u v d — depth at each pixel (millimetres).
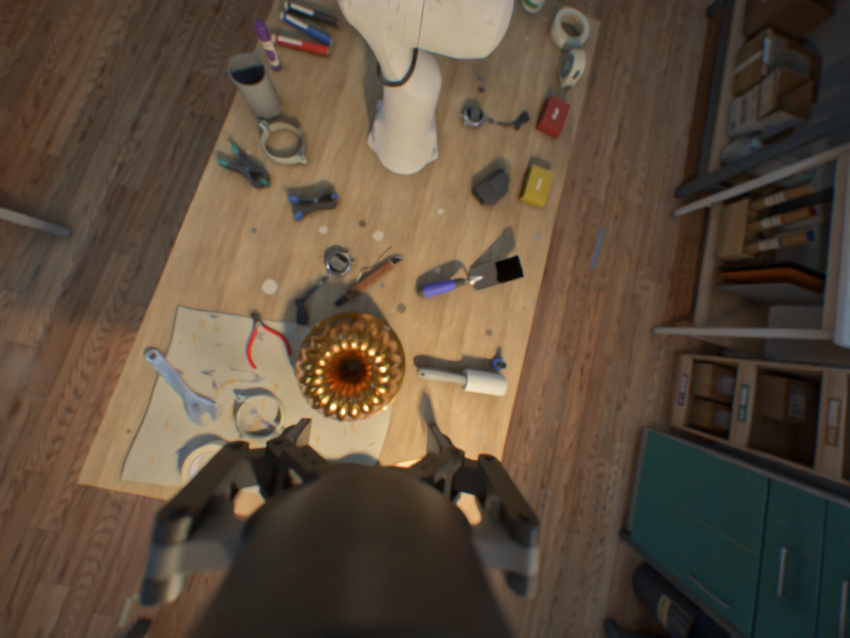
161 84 1441
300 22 674
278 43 670
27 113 1336
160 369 575
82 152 1357
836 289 1086
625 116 1880
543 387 1621
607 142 1839
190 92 1459
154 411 571
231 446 132
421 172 707
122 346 1313
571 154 1788
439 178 714
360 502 64
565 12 791
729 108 1759
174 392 580
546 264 1693
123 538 1250
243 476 130
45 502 1218
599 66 1882
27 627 1172
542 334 1649
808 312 1553
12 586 1176
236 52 1514
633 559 1615
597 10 1921
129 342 1319
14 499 1202
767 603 1030
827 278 1117
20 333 1256
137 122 1407
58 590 1198
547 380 1629
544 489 1569
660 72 1960
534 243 739
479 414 677
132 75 1423
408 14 356
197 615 1267
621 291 1757
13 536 1191
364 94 702
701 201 1692
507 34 783
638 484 1634
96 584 1220
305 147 663
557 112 756
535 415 1599
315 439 614
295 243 645
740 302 1621
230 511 100
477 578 56
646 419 1706
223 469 112
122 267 1341
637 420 1696
